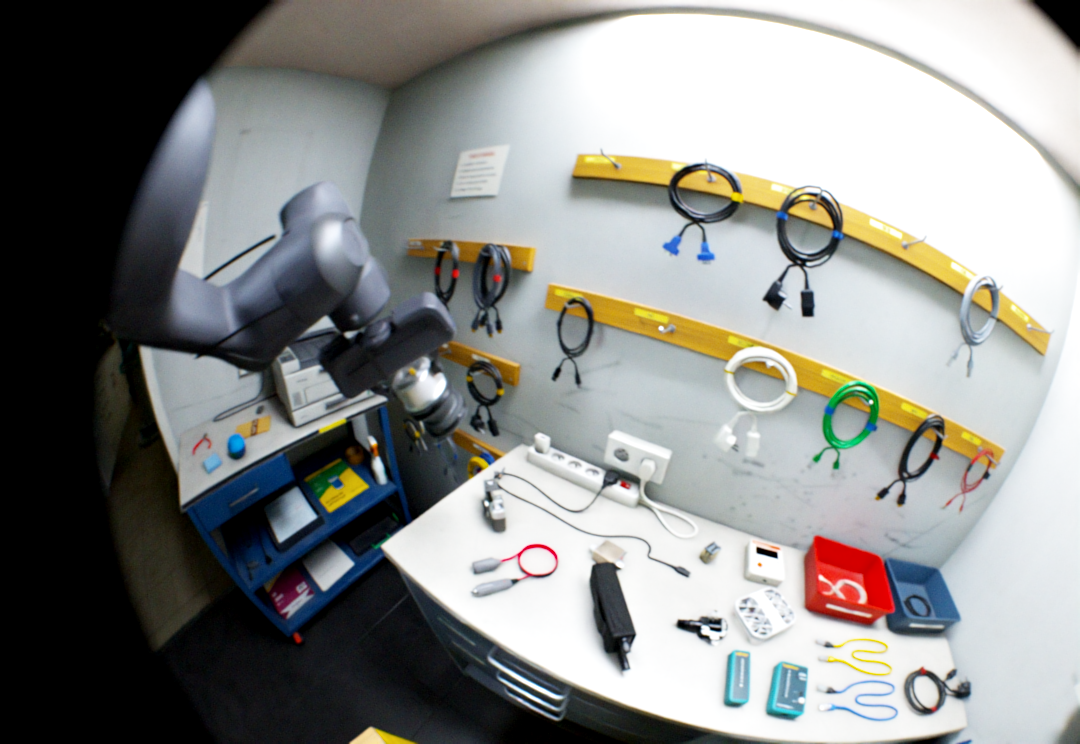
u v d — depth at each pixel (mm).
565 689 391
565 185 606
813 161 446
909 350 510
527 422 865
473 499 642
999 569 394
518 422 876
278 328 142
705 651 448
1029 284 334
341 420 757
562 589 510
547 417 835
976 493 528
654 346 680
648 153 534
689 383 685
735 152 486
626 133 526
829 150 425
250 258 430
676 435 736
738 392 606
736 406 669
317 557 819
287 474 555
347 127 534
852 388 522
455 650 623
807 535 719
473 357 824
